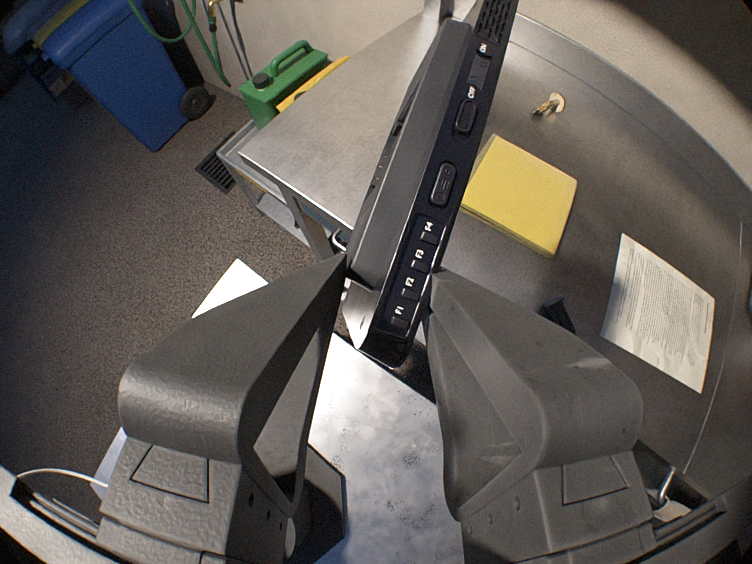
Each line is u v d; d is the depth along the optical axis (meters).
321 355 0.083
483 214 0.401
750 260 0.388
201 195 1.425
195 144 1.528
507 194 0.410
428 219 0.089
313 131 0.458
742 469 0.273
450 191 0.089
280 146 0.451
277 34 0.966
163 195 1.436
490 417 0.073
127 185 1.471
